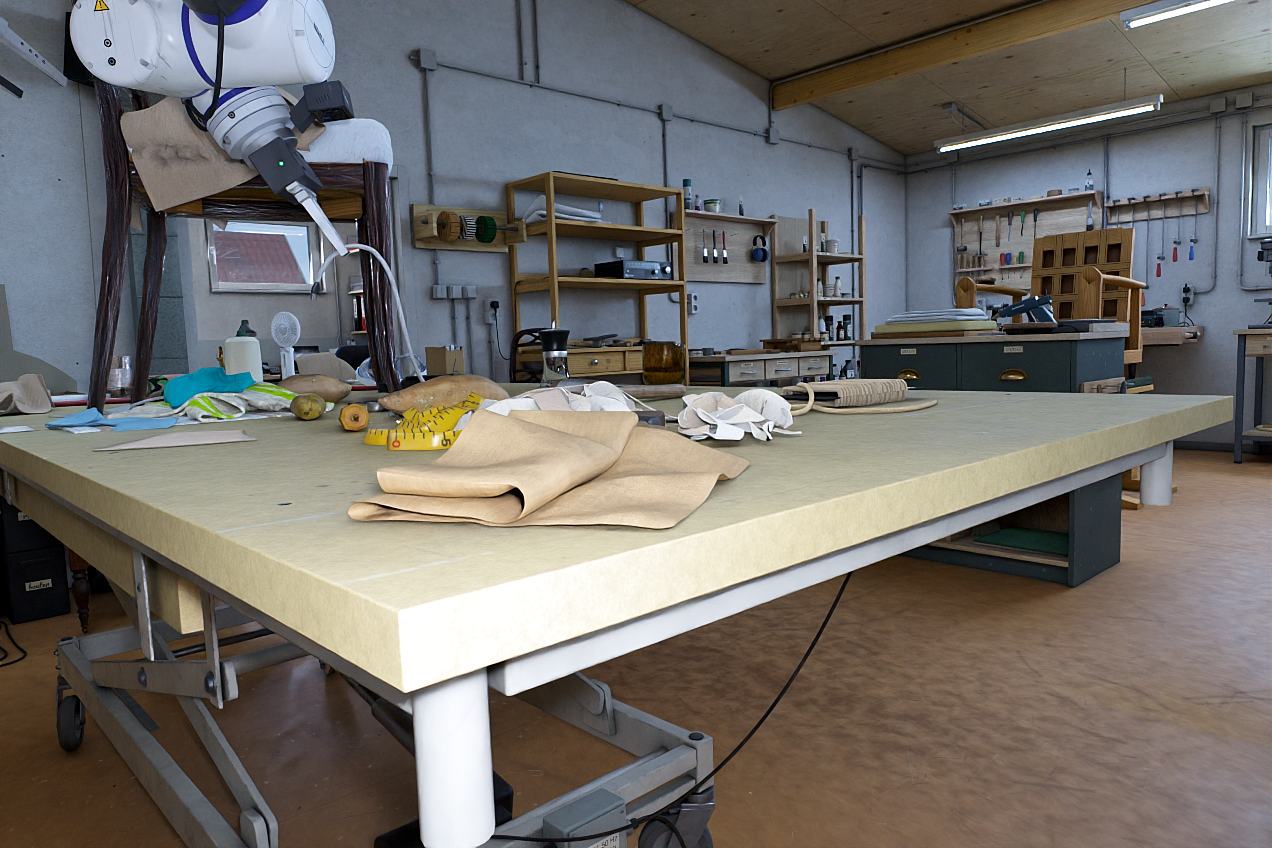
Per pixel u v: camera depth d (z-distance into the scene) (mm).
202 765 1900
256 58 912
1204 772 1721
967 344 3167
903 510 521
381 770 1849
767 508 450
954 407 1011
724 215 5727
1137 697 2079
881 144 7271
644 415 745
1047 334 2936
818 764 1808
